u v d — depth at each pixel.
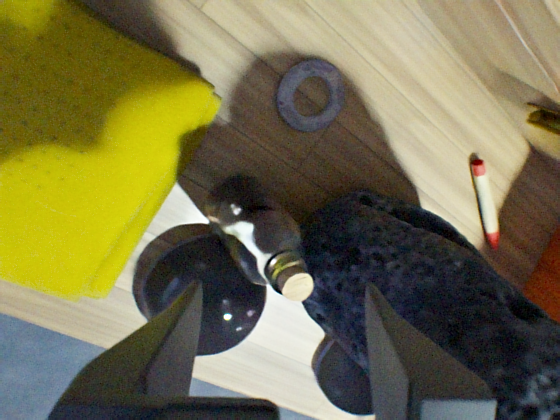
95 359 0.156
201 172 0.307
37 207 0.257
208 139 0.301
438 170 0.378
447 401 0.140
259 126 0.310
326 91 0.318
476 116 0.372
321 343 0.402
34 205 0.256
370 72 0.324
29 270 0.267
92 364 0.153
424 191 0.381
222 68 0.287
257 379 0.391
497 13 0.259
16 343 1.160
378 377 0.188
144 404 0.135
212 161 0.307
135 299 0.324
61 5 0.233
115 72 0.248
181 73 0.264
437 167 0.377
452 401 0.140
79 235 0.270
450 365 0.155
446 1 0.287
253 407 0.136
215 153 0.306
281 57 0.298
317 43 0.303
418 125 0.355
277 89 0.305
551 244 0.459
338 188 0.350
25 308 0.298
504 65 0.308
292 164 0.329
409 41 0.326
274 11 0.286
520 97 0.334
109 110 0.251
